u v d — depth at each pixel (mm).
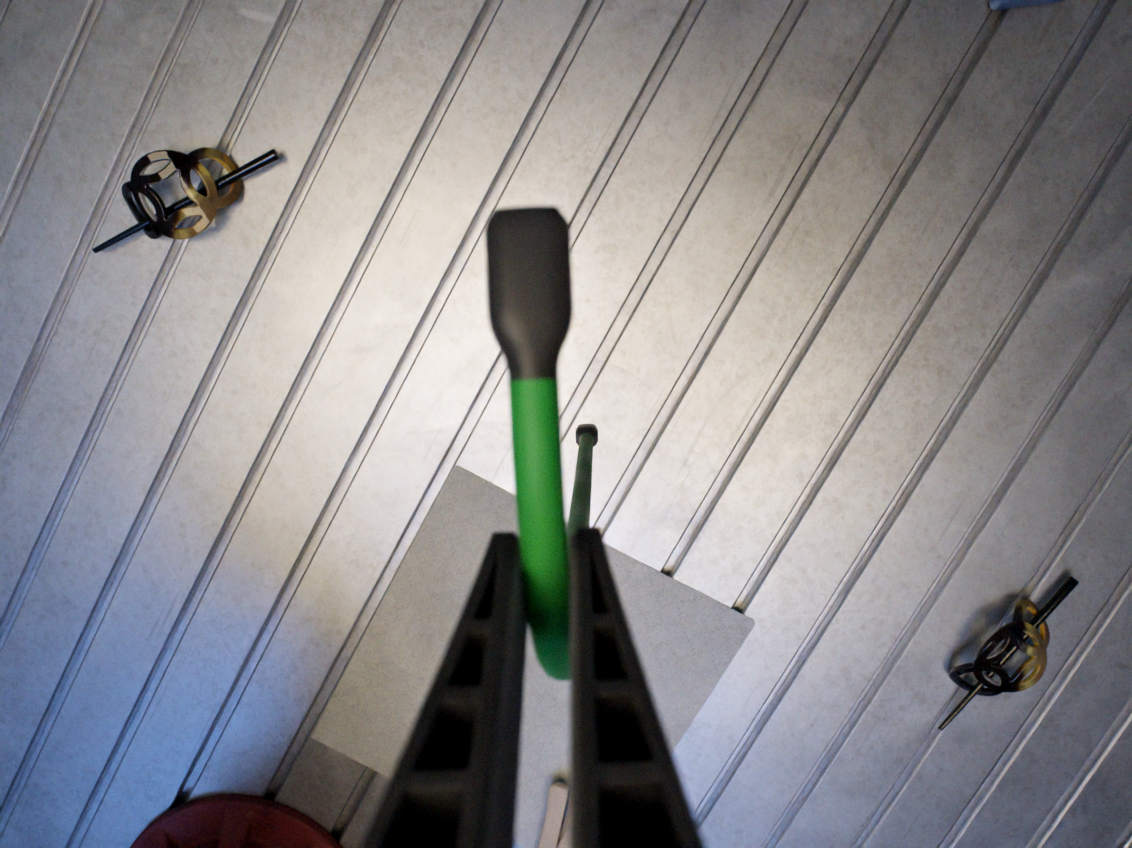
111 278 582
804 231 568
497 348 584
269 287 581
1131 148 556
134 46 559
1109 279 569
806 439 590
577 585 120
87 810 653
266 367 590
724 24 549
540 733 626
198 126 566
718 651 613
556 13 551
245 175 558
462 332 583
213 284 582
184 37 569
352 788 637
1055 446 587
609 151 564
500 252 120
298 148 567
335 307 589
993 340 588
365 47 558
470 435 595
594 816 84
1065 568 600
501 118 561
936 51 549
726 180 564
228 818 627
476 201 570
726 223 569
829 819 633
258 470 613
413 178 568
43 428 600
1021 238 566
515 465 121
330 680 637
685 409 588
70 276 589
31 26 558
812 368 582
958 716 618
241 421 596
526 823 637
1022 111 554
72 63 568
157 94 575
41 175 573
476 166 566
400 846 88
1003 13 547
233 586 615
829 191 564
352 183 570
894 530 598
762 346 580
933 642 610
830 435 589
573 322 581
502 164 567
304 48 557
